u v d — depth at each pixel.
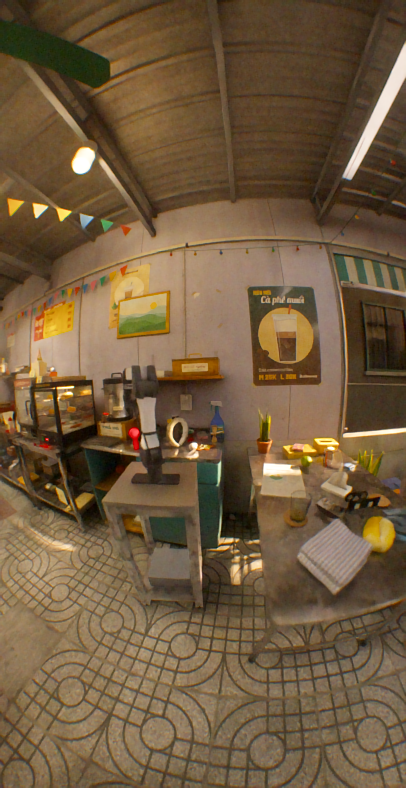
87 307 1.491
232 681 0.223
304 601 0.225
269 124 0.396
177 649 0.376
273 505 0.599
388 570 0.211
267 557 0.374
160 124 0.415
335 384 1.176
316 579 0.272
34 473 1.471
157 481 0.648
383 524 0.314
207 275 1.261
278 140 0.502
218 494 0.943
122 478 0.675
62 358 1.612
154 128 0.437
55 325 1.594
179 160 0.714
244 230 1.154
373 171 0.475
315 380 1.203
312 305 1.141
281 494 0.653
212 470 0.932
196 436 1.317
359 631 0.283
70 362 1.592
